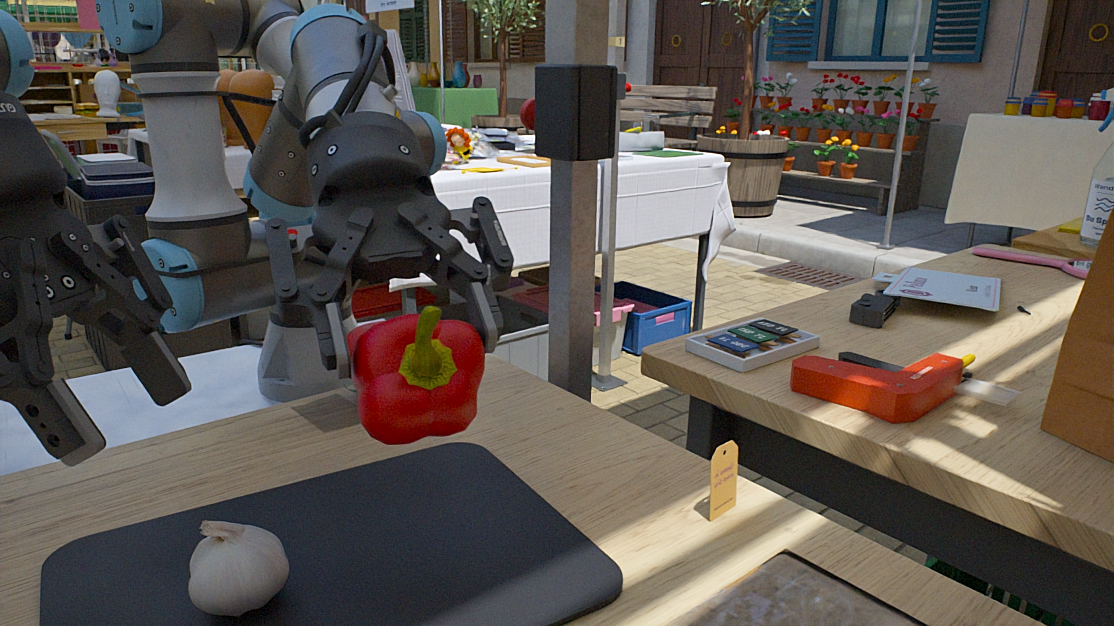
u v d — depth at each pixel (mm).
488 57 10009
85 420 335
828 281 4001
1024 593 543
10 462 673
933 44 5427
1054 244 1194
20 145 337
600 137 652
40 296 336
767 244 4523
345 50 511
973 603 410
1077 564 511
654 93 6006
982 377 649
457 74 8013
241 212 703
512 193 2225
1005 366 675
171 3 623
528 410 646
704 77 7206
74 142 7128
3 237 338
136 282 698
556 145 648
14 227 346
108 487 514
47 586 406
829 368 605
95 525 470
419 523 473
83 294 368
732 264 4296
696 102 5684
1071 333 523
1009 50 5046
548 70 638
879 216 5199
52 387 329
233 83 2677
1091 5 4725
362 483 518
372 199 459
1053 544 449
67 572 418
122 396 817
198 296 672
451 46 9788
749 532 475
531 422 623
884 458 528
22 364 322
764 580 430
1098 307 507
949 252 4144
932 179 5584
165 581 413
